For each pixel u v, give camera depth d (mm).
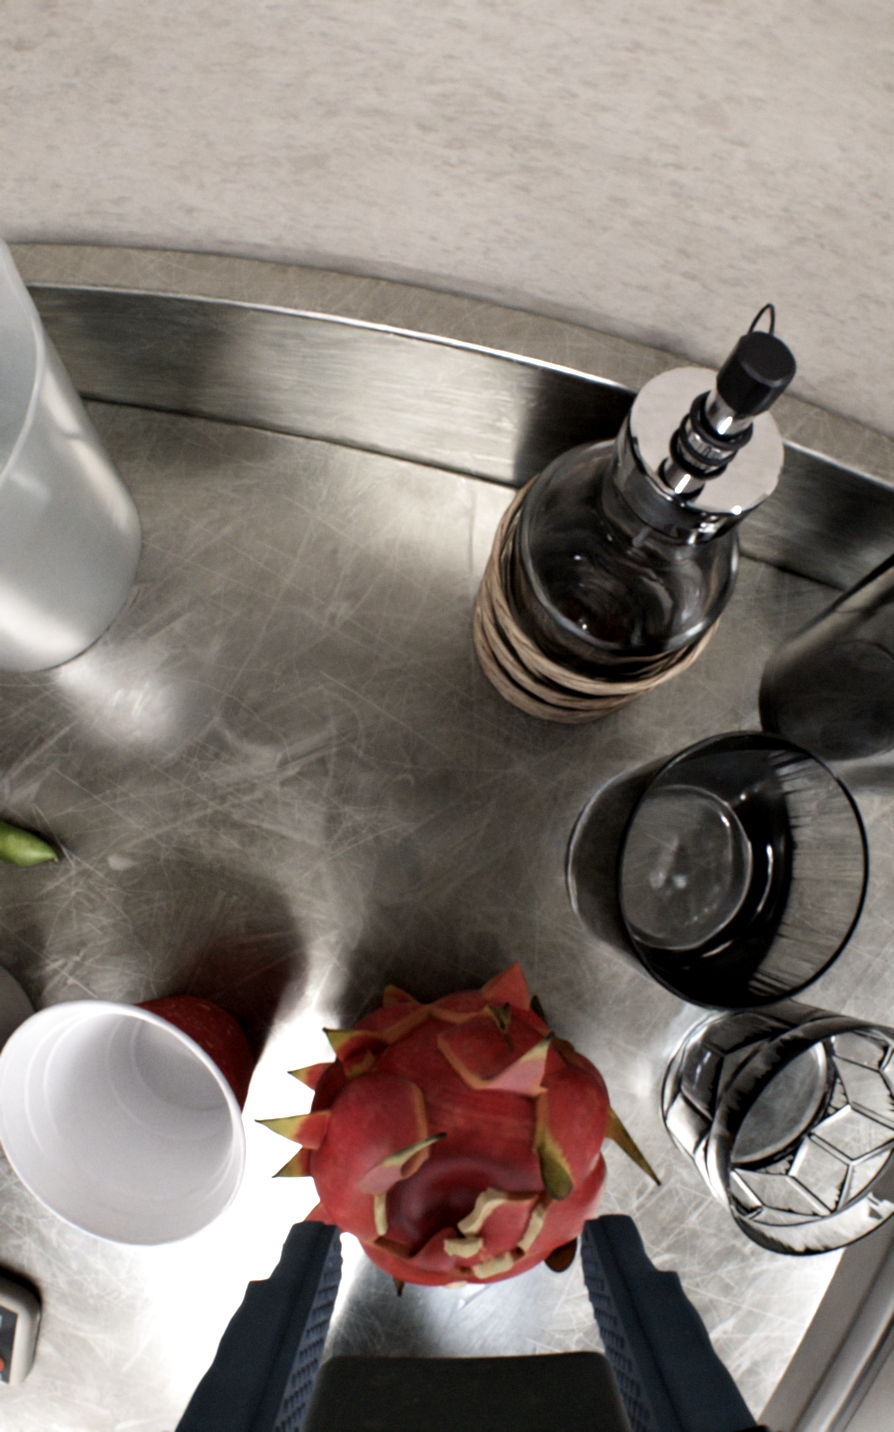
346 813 344
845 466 265
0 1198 316
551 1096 237
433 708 350
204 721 346
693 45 146
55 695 345
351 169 226
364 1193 224
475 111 190
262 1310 132
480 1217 221
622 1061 336
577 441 309
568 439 309
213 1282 316
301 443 362
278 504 358
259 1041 332
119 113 205
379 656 352
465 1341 316
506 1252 223
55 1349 306
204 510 357
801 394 284
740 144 175
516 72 172
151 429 361
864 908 346
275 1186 324
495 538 272
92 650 348
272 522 357
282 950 337
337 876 341
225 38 170
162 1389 306
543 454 327
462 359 272
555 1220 223
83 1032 267
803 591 362
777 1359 317
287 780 345
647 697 354
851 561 333
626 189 208
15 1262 312
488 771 348
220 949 336
